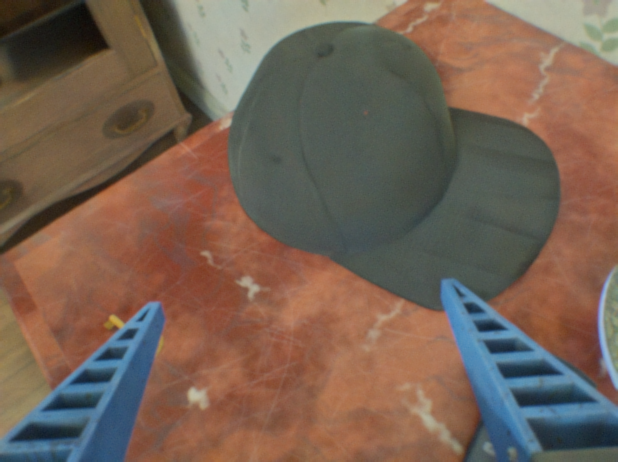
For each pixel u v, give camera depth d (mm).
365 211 348
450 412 318
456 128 433
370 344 348
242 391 340
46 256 420
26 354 1342
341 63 335
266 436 322
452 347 340
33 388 1287
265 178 351
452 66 490
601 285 352
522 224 367
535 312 347
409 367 336
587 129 429
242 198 400
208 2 1216
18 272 414
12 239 1562
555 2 507
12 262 420
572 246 371
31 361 1329
